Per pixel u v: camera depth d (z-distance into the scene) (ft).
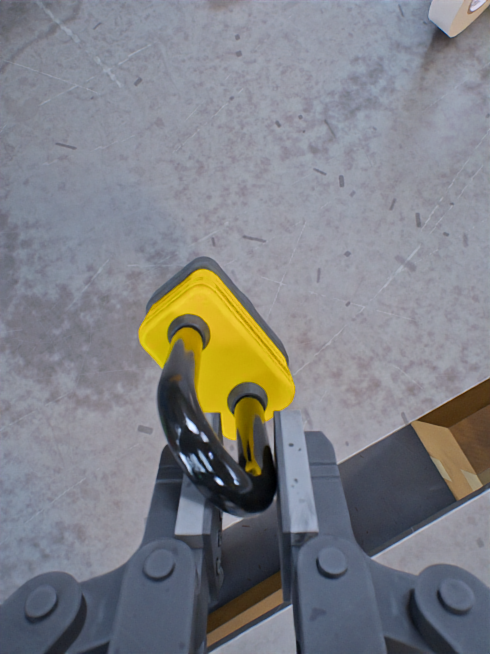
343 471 3.185
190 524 0.293
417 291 1.065
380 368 1.047
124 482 1.026
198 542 0.292
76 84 1.135
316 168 1.102
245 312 0.570
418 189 1.093
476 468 2.540
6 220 1.099
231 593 3.105
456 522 1.007
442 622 0.234
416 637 0.244
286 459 0.337
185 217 1.093
